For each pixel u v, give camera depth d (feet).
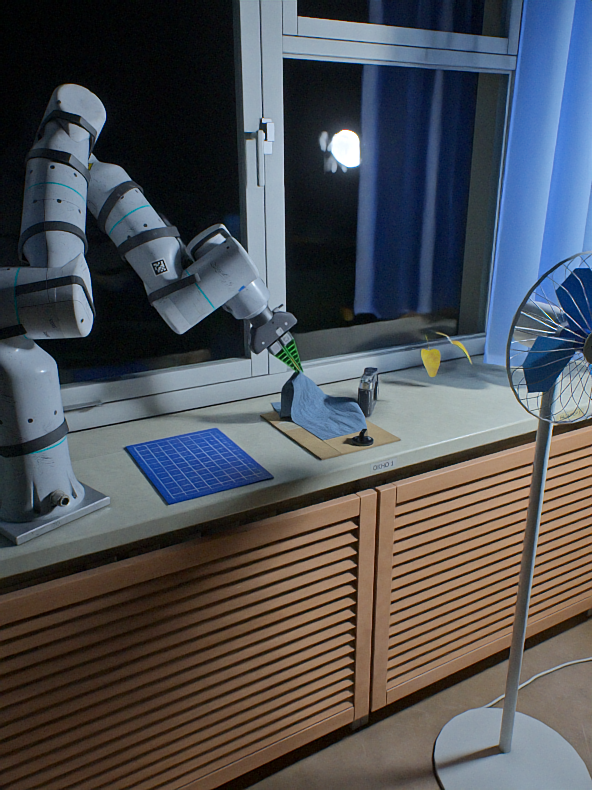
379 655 5.142
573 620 6.736
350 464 4.439
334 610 4.761
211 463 4.453
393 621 5.122
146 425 5.151
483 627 5.776
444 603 5.410
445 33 5.650
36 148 3.744
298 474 4.303
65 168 3.708
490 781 4.892
